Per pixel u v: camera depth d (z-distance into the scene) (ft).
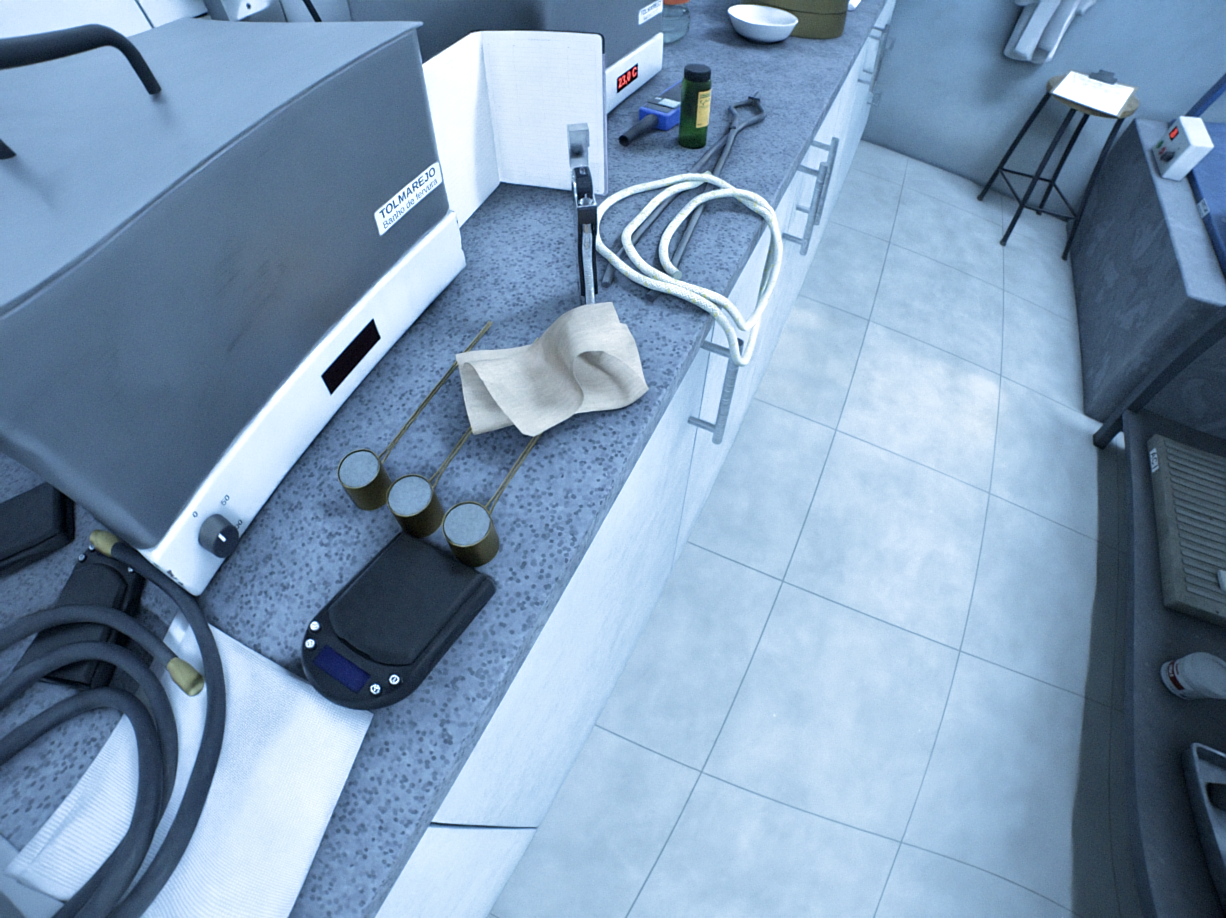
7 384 0.682
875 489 4.790
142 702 1.074
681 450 2.542
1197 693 3.019
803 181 3.137
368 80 1.104
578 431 1.495
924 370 5.489
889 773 3.563
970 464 4.903
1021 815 3.287
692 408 2.413
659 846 3.386
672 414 2.092
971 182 7.513
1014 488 4.758
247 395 1.171
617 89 2.276
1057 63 5.791
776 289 3.670
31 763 1.012
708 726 3.826
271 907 0.843
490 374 1.424
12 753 1.003
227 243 0.973
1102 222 5.803
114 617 1.108
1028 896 3.019
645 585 3.099
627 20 2.088
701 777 3.636
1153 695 3.145
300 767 0.962
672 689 3.973
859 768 3.603
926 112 7.120
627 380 1.467
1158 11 5.190
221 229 0.946
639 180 2.091
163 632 1.189
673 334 1.668
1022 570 4.332
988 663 3.936
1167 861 2.672
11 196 0.819
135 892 0.834
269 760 0.955
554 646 1.780
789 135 2.311
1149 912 2.586
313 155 1.073
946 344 5.684
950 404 5.265
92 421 0.821
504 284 1.789
